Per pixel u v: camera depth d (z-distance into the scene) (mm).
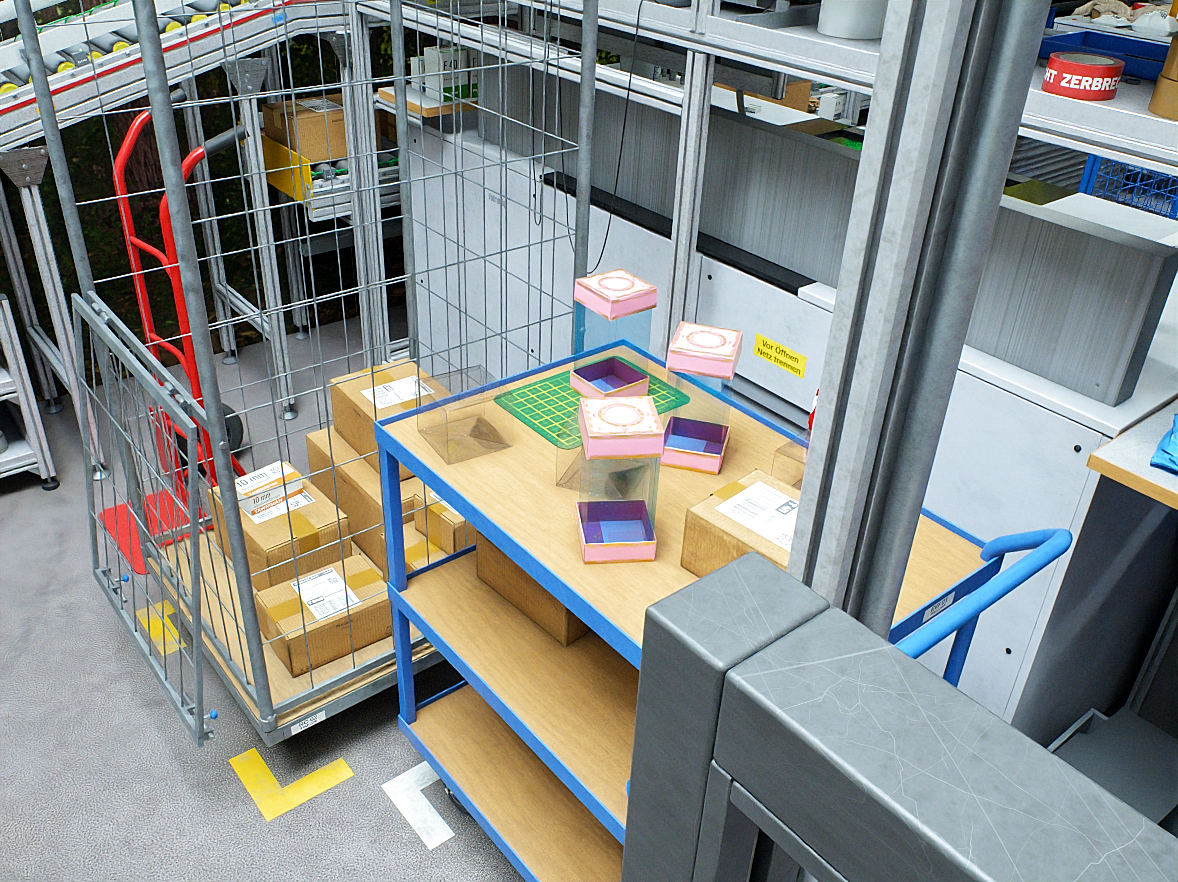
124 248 3470
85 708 2353
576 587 1403
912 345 584
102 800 2141
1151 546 2056
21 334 3377
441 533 2306
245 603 1887
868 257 566
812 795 443
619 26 2033
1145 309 1580
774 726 450
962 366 1800
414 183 3114
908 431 606
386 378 2579
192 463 1725
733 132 2127
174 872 2005
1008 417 1760
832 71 1676
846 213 1966
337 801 2162
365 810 2146
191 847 2054
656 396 1863
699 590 514
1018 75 494
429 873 2025
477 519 1537
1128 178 5164
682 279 2116
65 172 2020
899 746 433
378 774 2226
